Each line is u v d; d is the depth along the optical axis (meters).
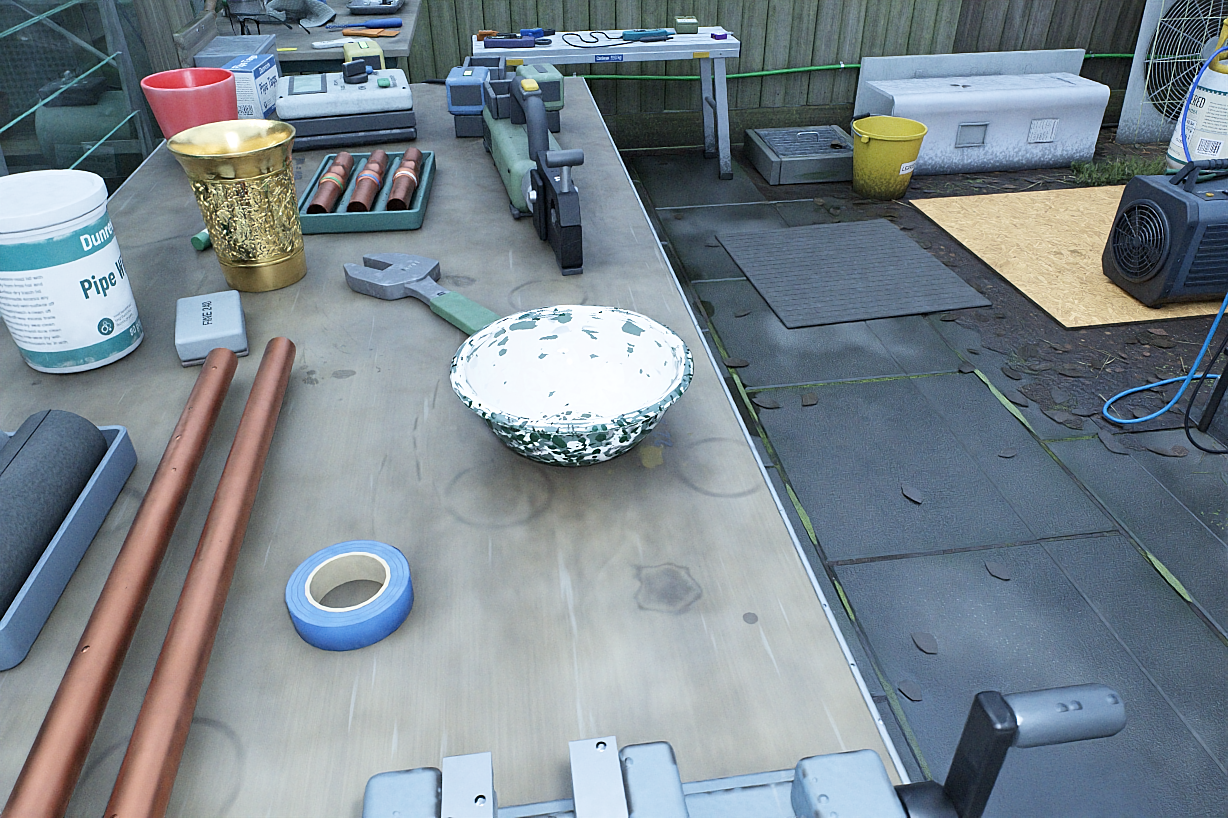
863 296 2.517
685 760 0.393
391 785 0.286
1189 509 1.747
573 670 0.435
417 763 0.393
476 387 0.581
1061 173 3.391
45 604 0.461
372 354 0.695
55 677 0.434
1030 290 2.536
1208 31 3.753
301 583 0.460
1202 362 2.218
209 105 1.041
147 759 0.362
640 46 3.047
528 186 0.874
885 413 2.038
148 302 0.774
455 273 0.819
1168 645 1.460
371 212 0.890
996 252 2.760
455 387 0.542
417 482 0.560
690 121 3.650
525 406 0.617
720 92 3.191
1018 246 2.797
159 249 0.871
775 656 0.441
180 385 0.659
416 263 0.800
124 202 0.980
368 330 0.728
